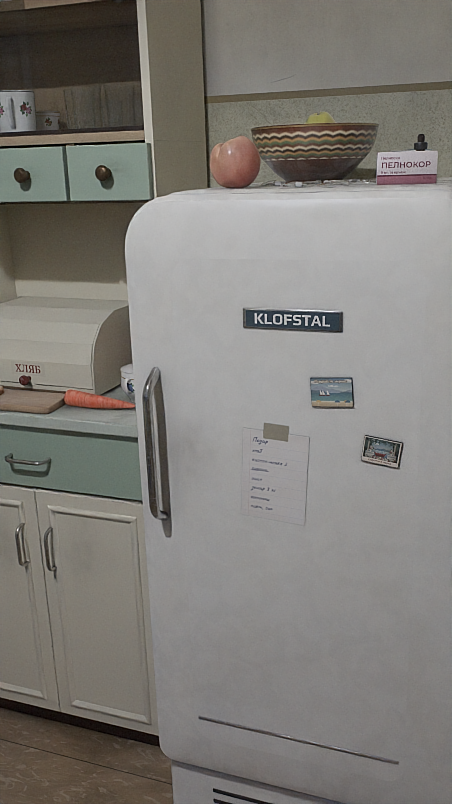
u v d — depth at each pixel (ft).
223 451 3.960
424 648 3.907
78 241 6.051
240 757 4.544
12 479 5.412
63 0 4.687
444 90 4.939
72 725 6.151
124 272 5.993
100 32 5.512
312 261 3.507
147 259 3.796
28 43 5.724
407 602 3.857
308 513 3.899
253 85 5.339
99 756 5.819
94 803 5.390
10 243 6.267
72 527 5.354
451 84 4.915
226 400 3.867
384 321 3.475
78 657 5.704
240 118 5.437
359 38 5.020
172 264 3.749
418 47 4.917
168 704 4.622
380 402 3.595
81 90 5.691
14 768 5.728
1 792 5.511
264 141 4.347
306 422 3.754
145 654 5.455
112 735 6.029
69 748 5.908
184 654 4.453
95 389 5.419
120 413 5.122
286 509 3.931
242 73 5.340
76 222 6.007
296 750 4.377
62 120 5.814
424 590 3.809
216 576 4.209
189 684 4.506
